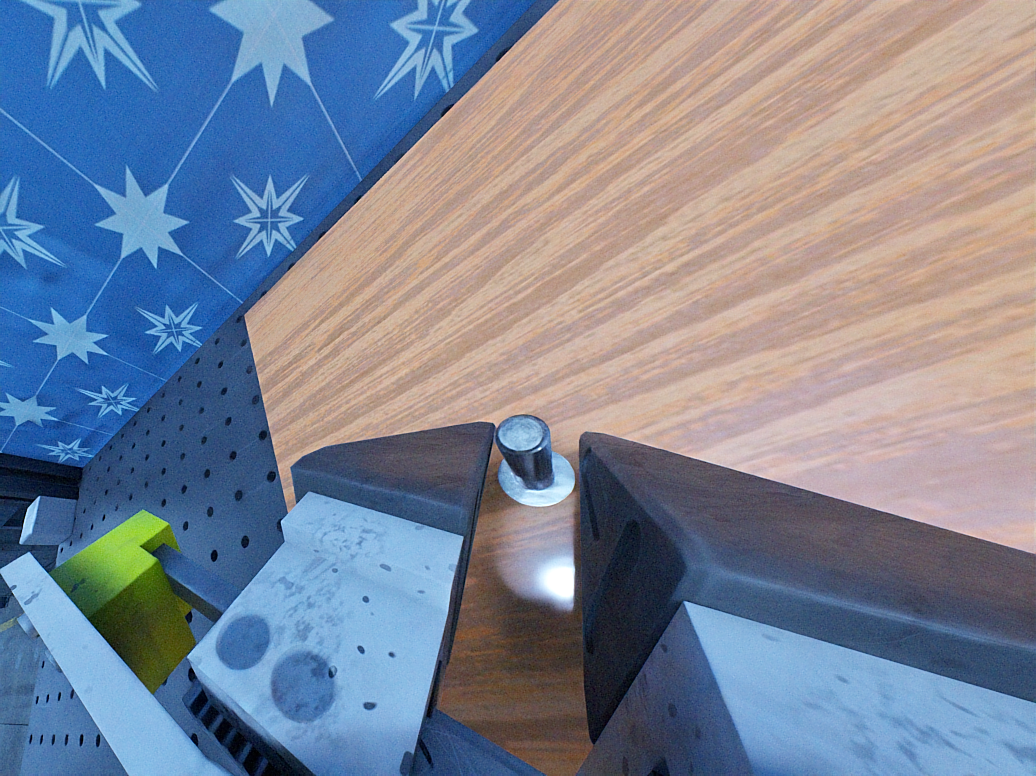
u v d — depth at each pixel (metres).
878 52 0.068
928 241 0.058
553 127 0.111
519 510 0.087
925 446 0.053
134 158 0.147
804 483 0.060
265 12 0.120
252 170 0.160
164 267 0.192
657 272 0.082
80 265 0.181
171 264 0.191
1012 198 0.054
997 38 0.059
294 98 0.141
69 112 0.131
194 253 0.188
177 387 0.255
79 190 0.153
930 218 0.059
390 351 0.129
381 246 0.149
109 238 0.173
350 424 0.132
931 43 0.064
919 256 0.058
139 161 0.148
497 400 0.098
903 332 0.057
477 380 0.103
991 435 0.050
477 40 0.138
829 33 0.074
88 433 0.311
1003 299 0.052
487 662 0.082
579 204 0.098
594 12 0.113
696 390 0.072
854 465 0.057
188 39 0.122
